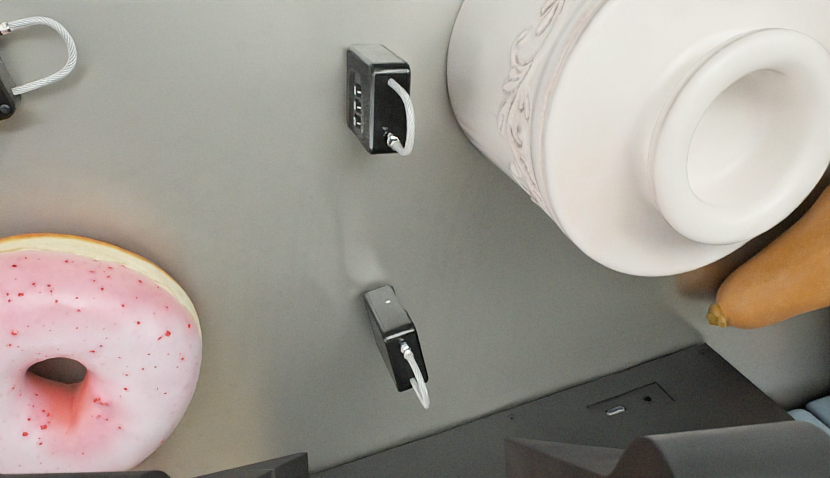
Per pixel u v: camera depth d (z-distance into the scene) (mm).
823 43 199
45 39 215
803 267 322
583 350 349
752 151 206
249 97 243
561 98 182
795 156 194
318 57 244
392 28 248
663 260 218
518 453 132
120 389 236
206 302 272
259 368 293
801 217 356
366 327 301
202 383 288
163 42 226
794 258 326
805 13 192
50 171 233
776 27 190
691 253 220
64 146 231
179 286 253
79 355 224
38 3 210
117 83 227
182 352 241
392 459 329
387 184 274
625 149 192
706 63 169
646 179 196
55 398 246
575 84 181
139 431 244
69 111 226
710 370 353
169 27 225
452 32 254
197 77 234
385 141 226
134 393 237
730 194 202
